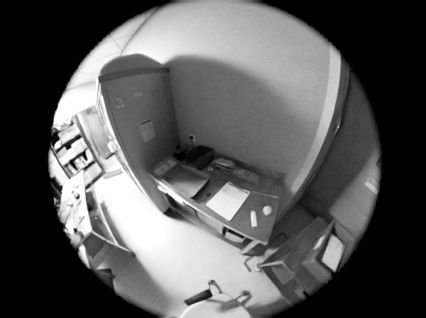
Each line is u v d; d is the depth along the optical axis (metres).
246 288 0.718
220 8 0.324
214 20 0.418
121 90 0.617
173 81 0.968
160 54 0.824
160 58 0.858
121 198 1.809
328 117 0.437
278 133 0.726
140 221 1.459
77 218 0.531
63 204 0.576
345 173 0.796
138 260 0.931
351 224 0.657
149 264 0.923
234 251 1.143
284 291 0.489
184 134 1.327
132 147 0.902
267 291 0.633
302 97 0.499
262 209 0.698
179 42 0.655
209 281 0.793
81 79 1.060
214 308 0.357
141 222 1.446
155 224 1.451
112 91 0.555
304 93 0.478
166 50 0.764
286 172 0.840
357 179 0.637
